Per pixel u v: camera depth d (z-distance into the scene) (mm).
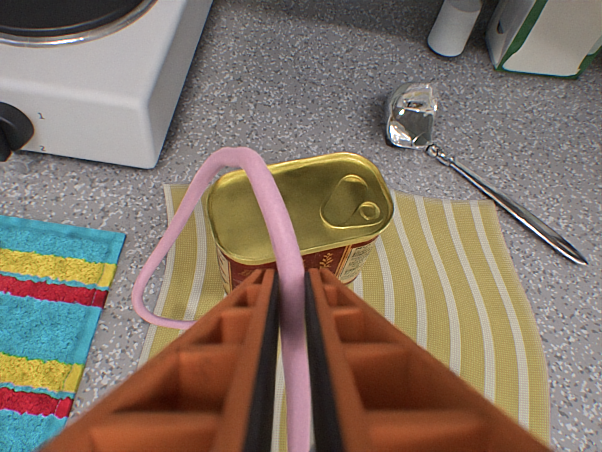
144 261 319
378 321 61
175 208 340
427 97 390
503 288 333
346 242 246
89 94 297
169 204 341
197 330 58
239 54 425
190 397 52
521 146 402
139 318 300
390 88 421
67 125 316
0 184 338
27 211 329
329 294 83
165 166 358
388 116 362
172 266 318
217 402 52
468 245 347
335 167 271
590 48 416
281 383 288
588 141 413
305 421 100
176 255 322
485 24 480
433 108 396
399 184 370
